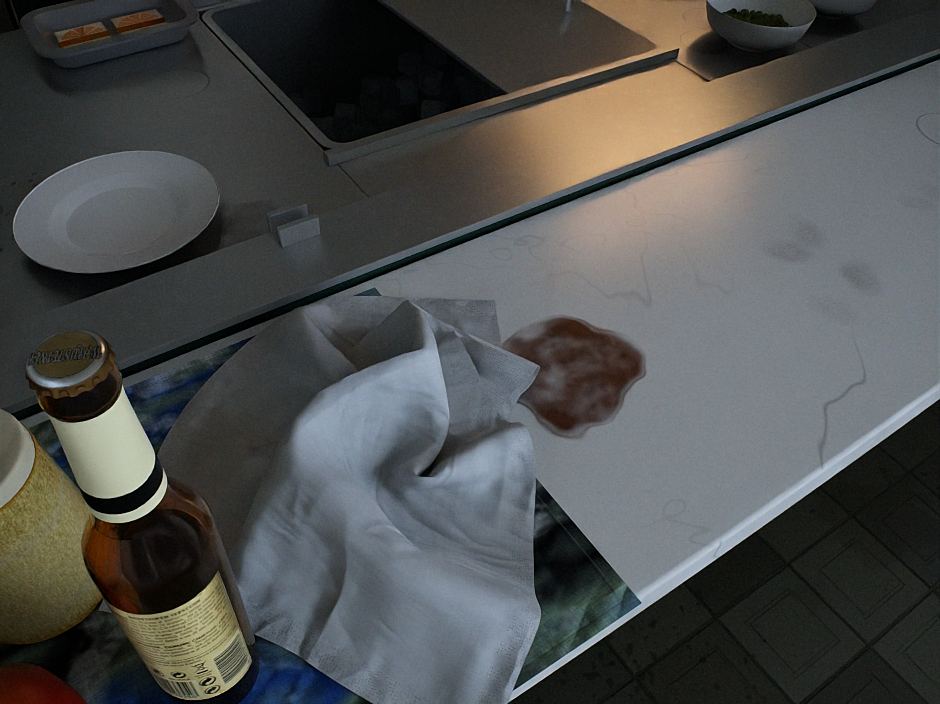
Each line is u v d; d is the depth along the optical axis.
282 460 0.419
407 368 0.461
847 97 0.823
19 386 0.498
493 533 0.451
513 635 0.394
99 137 0.808
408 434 0.476
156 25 0.963
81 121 0.828
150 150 0.794
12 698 0.315
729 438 0.507
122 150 0.793
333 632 0.402
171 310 0.550
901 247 0.650
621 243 0.639
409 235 0.615
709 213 0.671
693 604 1.461
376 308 0.573
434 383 0.471
